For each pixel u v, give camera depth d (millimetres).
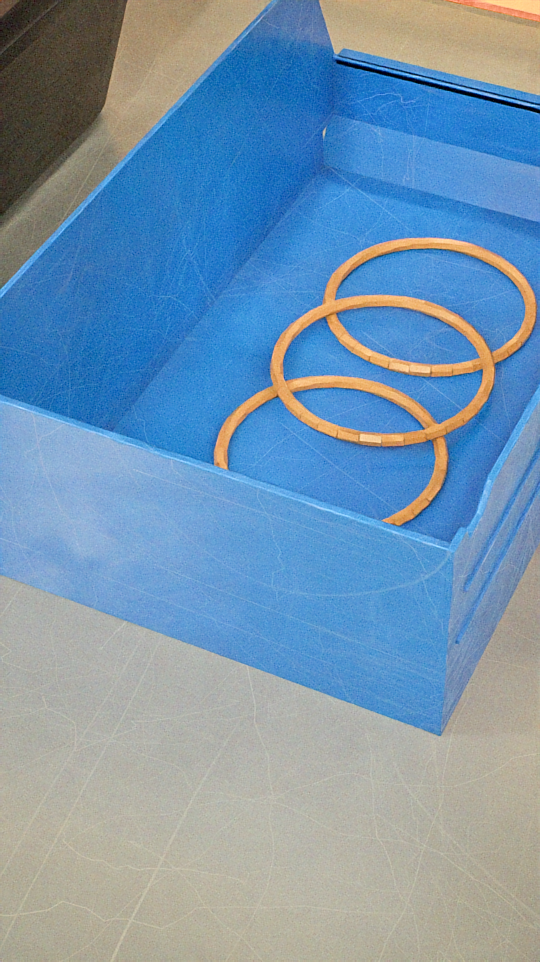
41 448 531
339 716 565
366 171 770
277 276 721
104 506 541
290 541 509
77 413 626
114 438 509
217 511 514
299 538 506
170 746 557
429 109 748
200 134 655
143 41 859
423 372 673
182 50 853
